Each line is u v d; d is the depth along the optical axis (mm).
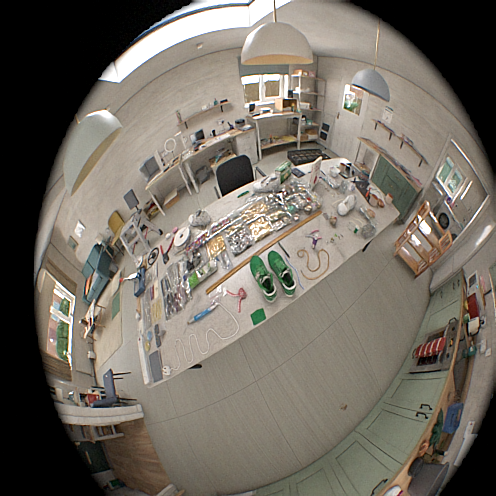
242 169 1380
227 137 1881
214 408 1149
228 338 696
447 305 746
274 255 797
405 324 1305
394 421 586
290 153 2557
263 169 2537
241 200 1066
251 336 1426
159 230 2000
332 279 1604
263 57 228
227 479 790
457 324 425
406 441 324
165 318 742
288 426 1072
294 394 1195
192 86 1043
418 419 364
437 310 944
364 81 268
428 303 1341
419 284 1480
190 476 729
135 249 2078
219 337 699
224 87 1384
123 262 2002
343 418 1039
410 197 1337
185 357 654
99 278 1452
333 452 846
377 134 1536
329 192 1073
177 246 891
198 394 1198
